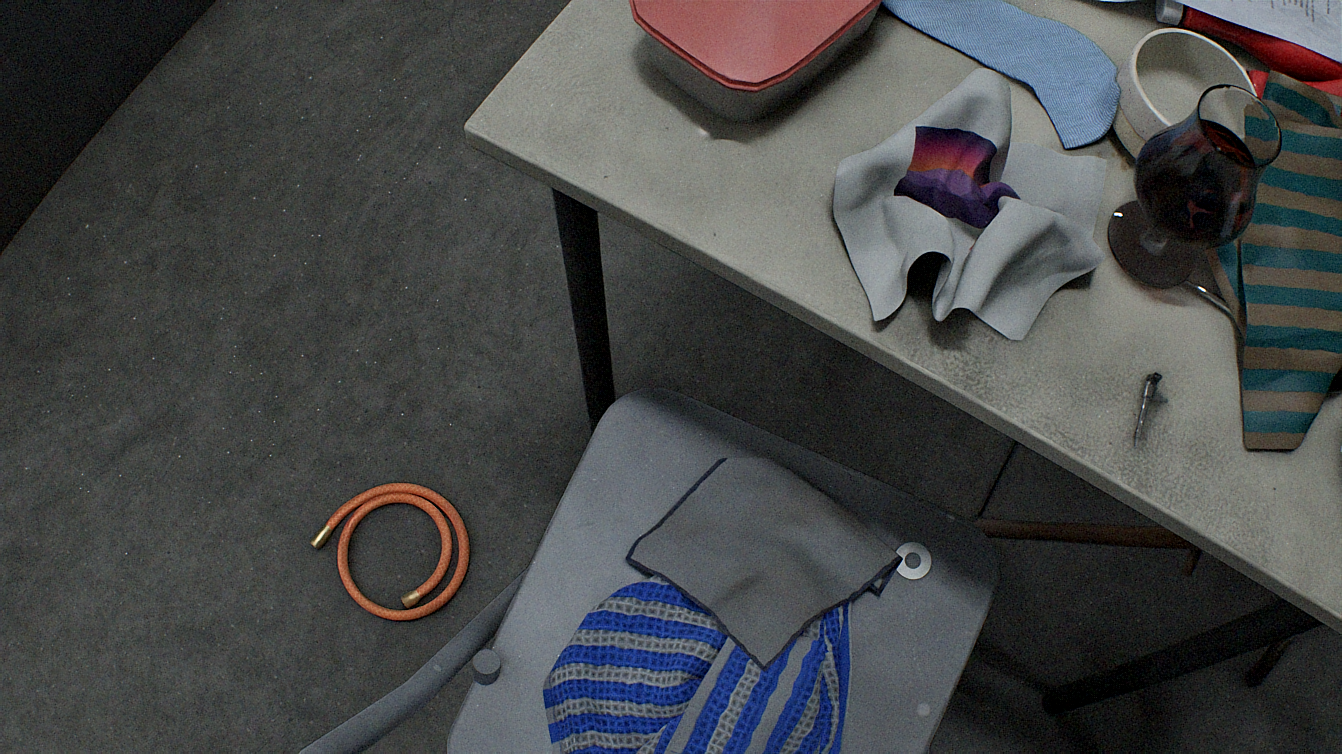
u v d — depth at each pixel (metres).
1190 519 0.642
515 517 1.397
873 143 0.733
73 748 1.265
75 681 1.298
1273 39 0.741
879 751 0.864
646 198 0.714
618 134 0.732
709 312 1.502
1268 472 0.653
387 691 1.313
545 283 1.513
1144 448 0.658
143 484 1.400
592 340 1.075
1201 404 0.670
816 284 0.694
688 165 0.724
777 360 1.478
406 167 1.579
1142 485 0.650
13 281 1.509
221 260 1.522
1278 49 0.741
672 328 1.492
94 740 1.271
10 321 1.485
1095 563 1.384
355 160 1.583
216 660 1.318
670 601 0.878
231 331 1.482
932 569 0.919
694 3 0.698
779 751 0.832
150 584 1.351
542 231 1.542
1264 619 0.786
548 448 1.430
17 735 1.265
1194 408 0.669
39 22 1.357
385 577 1.365
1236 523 0.641
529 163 0.728
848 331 0.687
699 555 0.885
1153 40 0.710
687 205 0.713
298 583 1.359
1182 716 1.309
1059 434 0.661
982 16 0.772
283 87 1.633
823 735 0.850
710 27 0.691
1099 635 1.349
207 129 1.606
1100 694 1.138
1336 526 0.640
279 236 1.537
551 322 1.493
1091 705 1.316
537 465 1.422
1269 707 1.310
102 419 1.432
